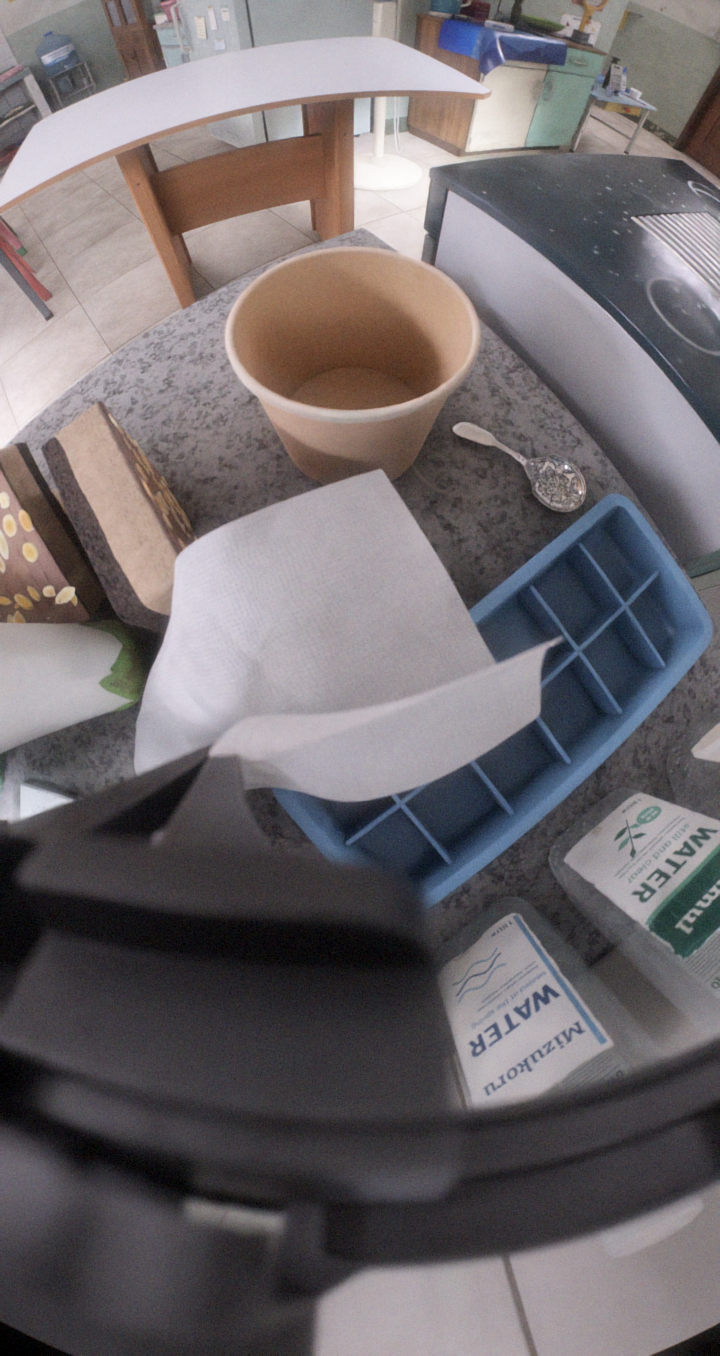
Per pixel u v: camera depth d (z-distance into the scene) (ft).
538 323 0.916
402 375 0.881
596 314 0.747
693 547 0.967
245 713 0.558
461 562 0.913
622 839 0.699
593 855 0.723
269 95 1.320
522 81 2.485
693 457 0.795
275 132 3.480
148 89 1.367
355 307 0.726
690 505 0.894
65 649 0.658
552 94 2.743
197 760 0.289
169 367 0.934
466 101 2.963
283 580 0.542
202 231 3.937
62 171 1.274
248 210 2.980
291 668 0.546
